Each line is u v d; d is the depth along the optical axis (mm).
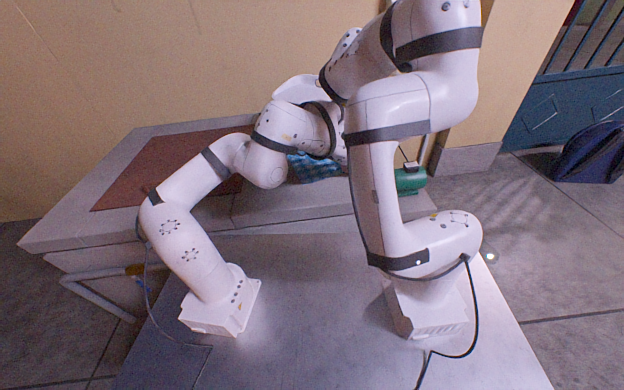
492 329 482
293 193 773
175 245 363
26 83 1106
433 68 270
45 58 1047
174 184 448
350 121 279
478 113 1329
